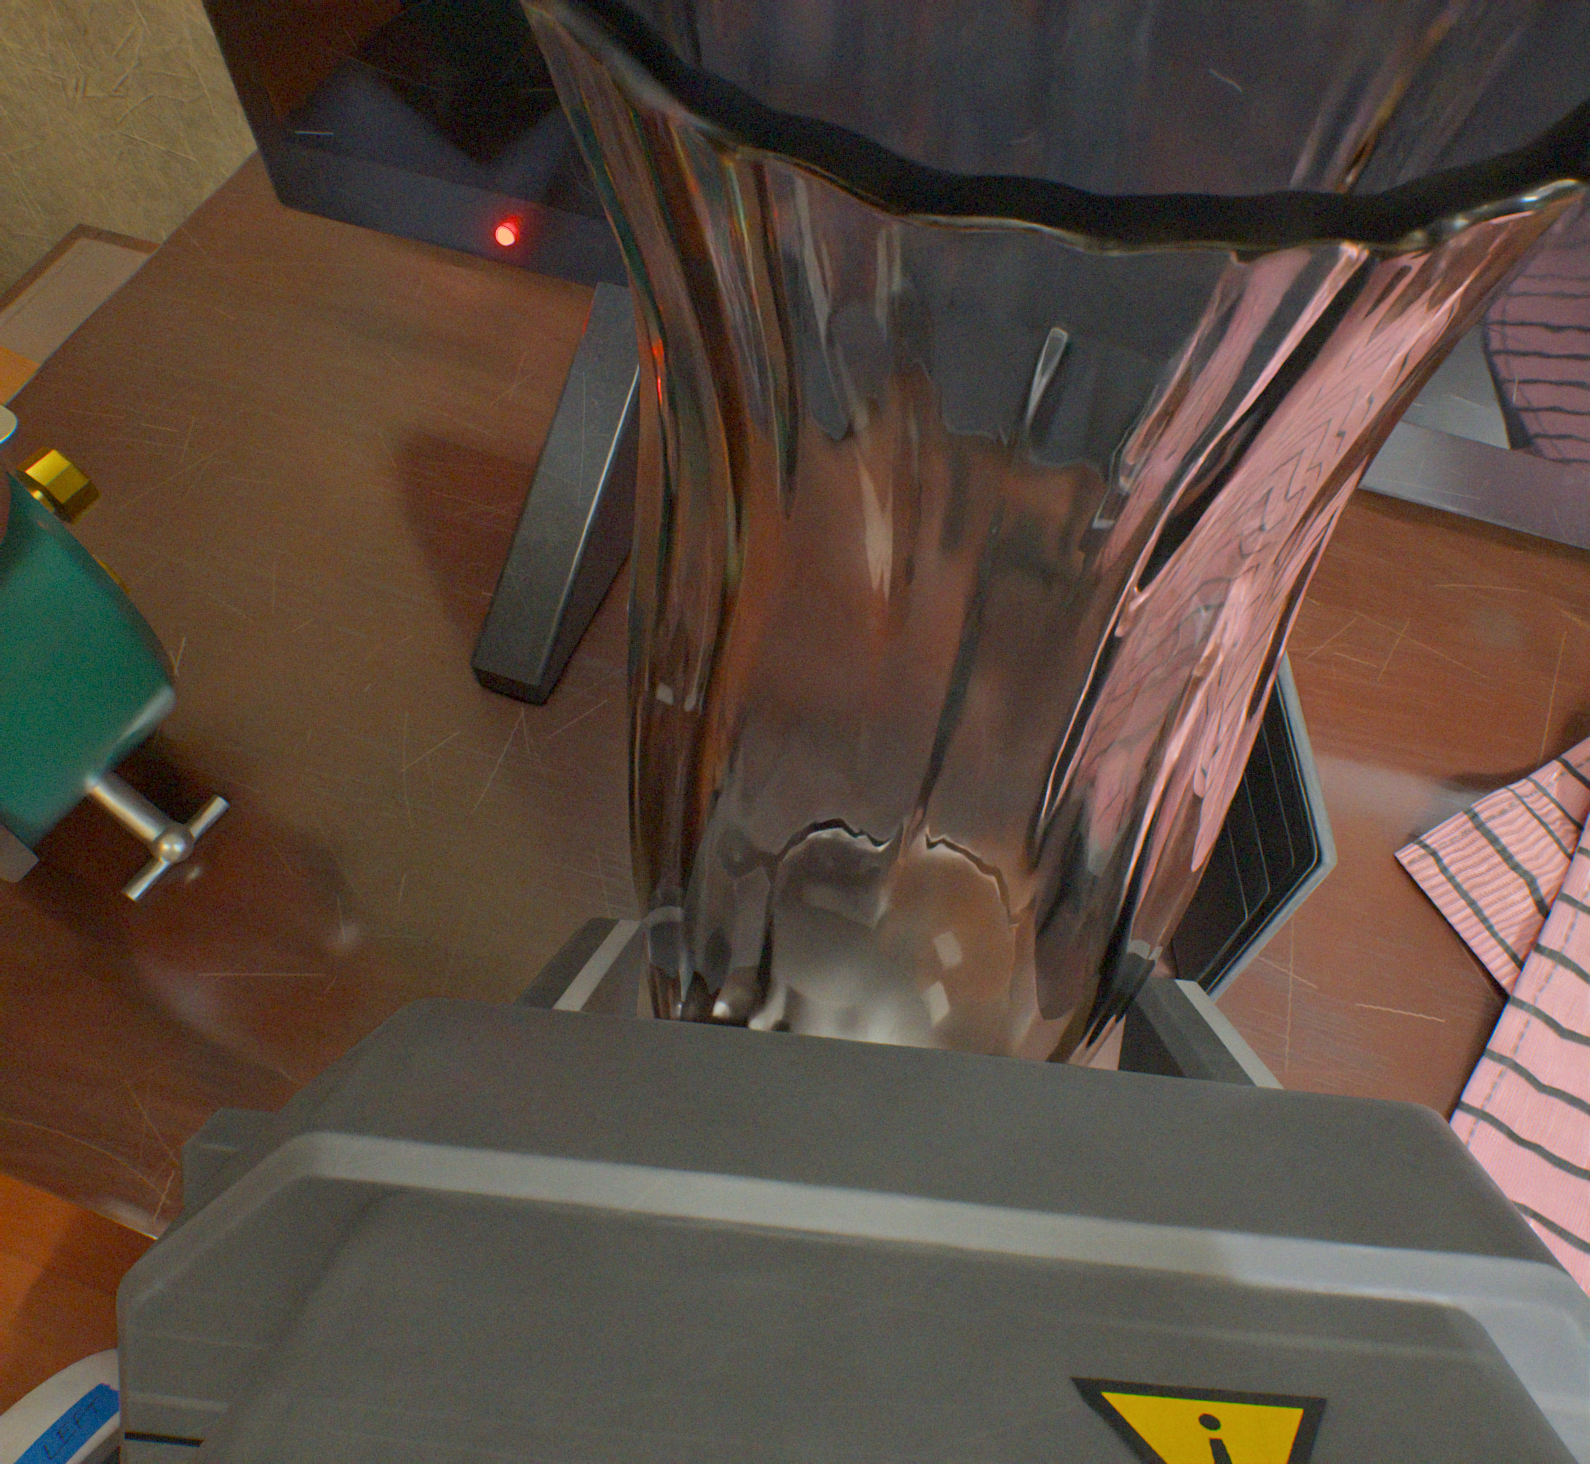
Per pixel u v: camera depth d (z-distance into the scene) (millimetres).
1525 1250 85
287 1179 85
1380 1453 69
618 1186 85
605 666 281
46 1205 784
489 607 272
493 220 273
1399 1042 239
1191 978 235
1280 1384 74
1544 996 239
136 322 337
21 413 317
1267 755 199
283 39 250
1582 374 216
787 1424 68
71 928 243
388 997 238
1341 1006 243
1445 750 276
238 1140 105
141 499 303
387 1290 75
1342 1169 94
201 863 252
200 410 320
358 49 246
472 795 262
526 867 253
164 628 282
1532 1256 85
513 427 320
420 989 239
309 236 359
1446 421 234
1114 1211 86
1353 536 309
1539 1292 83
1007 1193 87
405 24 238
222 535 298
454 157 261
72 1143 221
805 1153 89
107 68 585
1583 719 282
